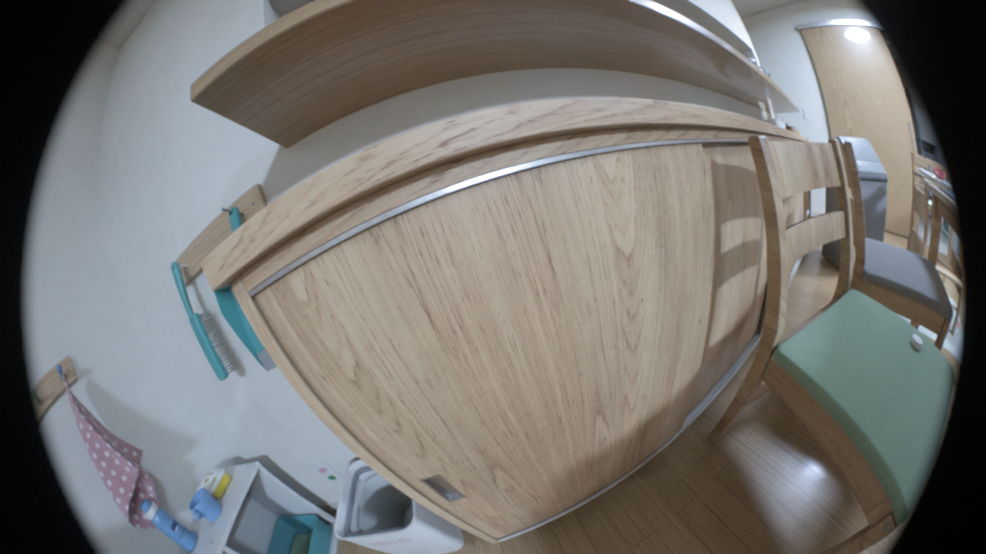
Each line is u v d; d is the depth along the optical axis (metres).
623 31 0.233
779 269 0.206
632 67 0.383
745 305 0.443
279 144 0.270
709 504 0.298
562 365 0.254
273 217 0.121
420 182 0.160
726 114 0.201
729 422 0.362
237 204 0.280
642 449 0.422
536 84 0.384
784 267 0.200
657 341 0.298
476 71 0.336
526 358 0.237
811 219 0.187
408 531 0.315
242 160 0.267
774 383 0.230
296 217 0.127
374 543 0.316
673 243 0.253
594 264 0.226
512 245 0.199
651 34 0.229
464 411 0.237
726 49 0.205
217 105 0.104
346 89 0.243
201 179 0.234
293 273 0.154
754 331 0.552
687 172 0.230
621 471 0.431
